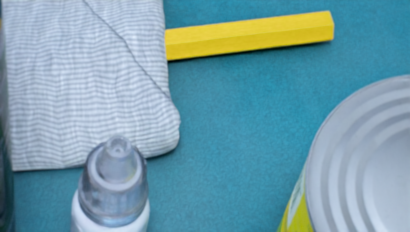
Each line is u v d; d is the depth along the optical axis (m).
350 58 0.448
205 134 0.419
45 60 0.406
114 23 0.415
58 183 0.401
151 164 0.410
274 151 0.419
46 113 0.400
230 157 0.416
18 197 0.396
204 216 0.402
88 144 0.399
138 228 0.361
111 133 0.399
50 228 0.392
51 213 0.395
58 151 0.398
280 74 0.438
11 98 0.403
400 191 0.300
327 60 0.445
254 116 0.426
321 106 0.433
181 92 0.427
